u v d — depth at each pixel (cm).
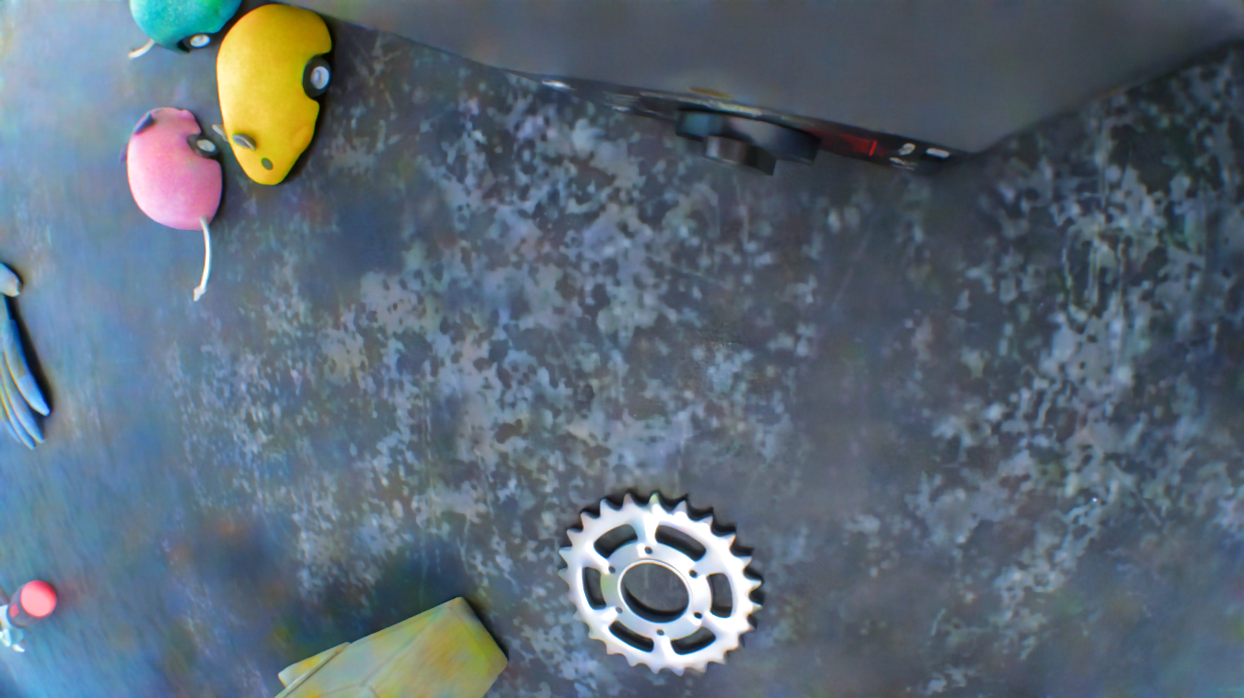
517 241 19.8
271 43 18.6
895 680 18.5
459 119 19.6
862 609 18.4
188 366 27.8
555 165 18.8
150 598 36.1
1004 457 16.0
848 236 16.3
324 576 27.2
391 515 24.5
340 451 24.8
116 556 36.9
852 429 17.4
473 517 22.9
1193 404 13.6
